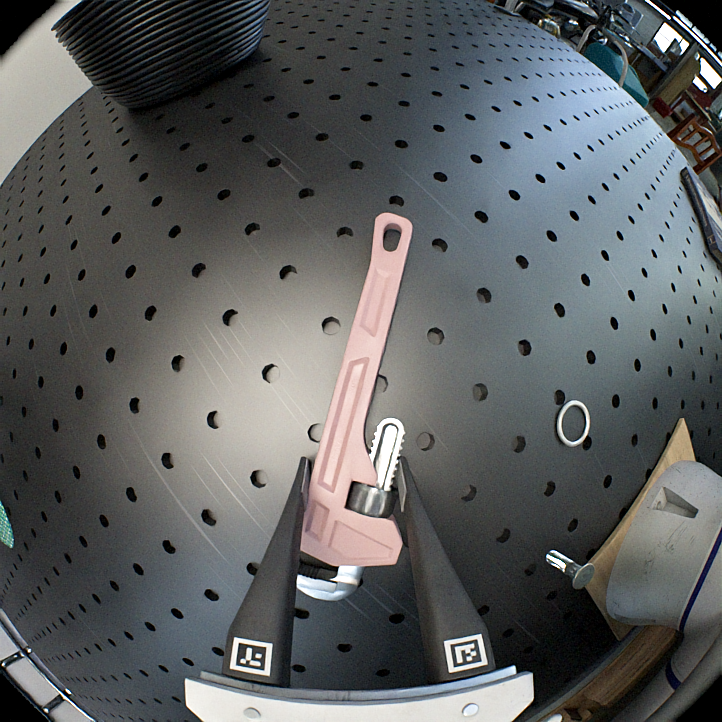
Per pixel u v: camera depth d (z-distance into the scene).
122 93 0.194
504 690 0.059
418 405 0.217
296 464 0.207
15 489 0.177
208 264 0.223
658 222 0.267
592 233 0.249
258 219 0.230
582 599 0.198
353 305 0.224
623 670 0.290
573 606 0.197
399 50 0.280
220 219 0.229
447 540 0.205
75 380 0.203
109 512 0.190
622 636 0.180
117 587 0.183
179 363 0.223
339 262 0.228
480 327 0.227
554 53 0.333
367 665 0.184
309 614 0.192
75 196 0.228
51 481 0.187
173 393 0.209
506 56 0.301
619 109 0.316
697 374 0.240
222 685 0.061
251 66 0.264
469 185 0.245
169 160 0.237
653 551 0.158
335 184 0.238
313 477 0.188
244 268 0.224
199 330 0.216
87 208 0.226
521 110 0.273
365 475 0.186
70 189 0.229
